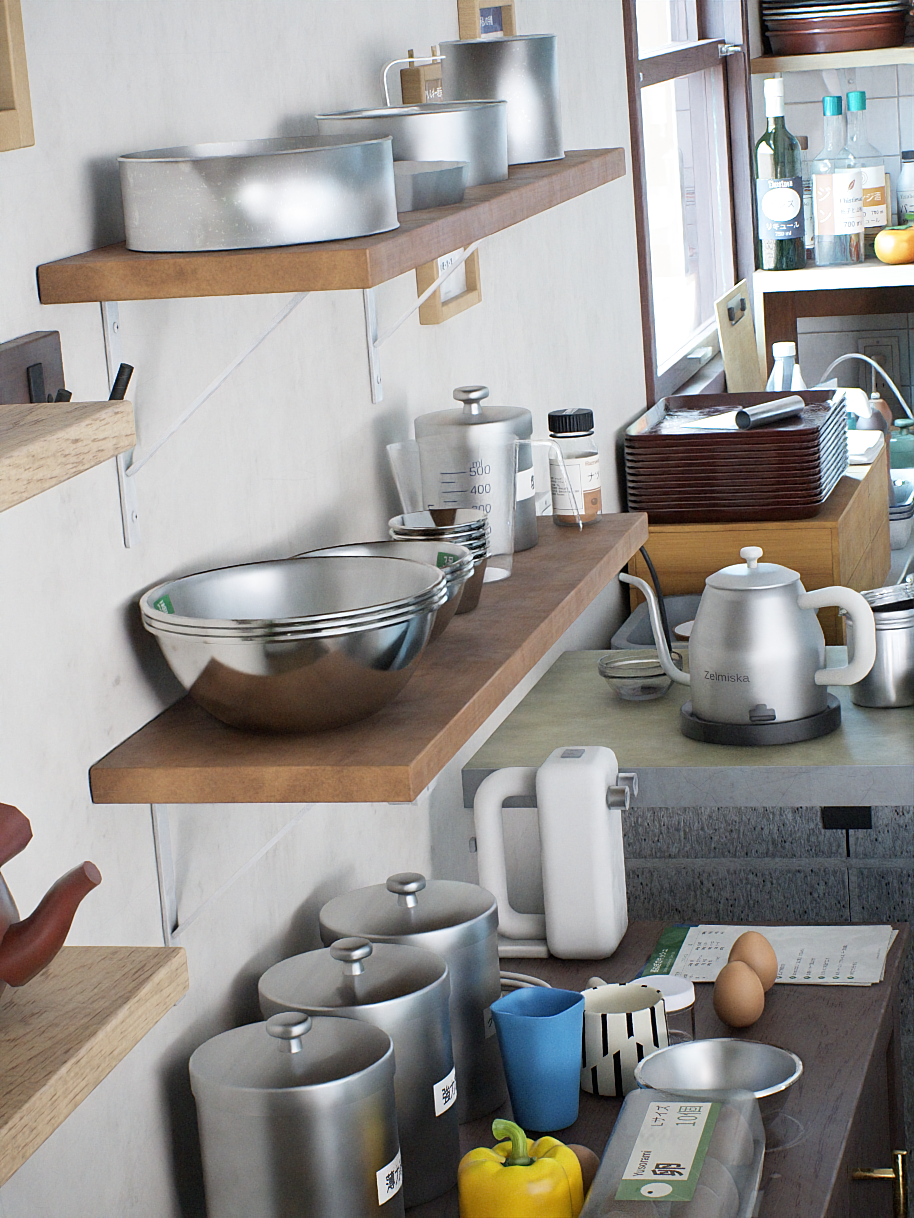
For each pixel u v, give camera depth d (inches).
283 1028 80.39
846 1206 92.14
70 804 75.96
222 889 81.78
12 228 73.07
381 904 93.16
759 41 196.31
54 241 75.70
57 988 57.50
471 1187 80.02
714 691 115.76
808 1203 84.35
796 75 202.63
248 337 90.80
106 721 78.53
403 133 89.73
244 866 81.47
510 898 122.66
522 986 102.44
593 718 121.28
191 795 76.50
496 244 122.66
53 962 59.08
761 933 107.48
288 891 93.53
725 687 115.37
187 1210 83.86
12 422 55.20
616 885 106.23
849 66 190.41
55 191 75.84
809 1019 98.82
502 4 121.18
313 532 96.92
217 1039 82.43
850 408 165.63
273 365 93.16
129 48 81.28
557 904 105.68
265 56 93.03
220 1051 81.40
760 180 186.66
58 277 74.23
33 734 73.68
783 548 143.11
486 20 120.42
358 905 93.27
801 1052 95.92
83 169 77.76
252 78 91.71
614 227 147.11
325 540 98.21
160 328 83.21
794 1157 87.63
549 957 106.99
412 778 75.04
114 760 77.61
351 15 102.51
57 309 75.80
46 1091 52.31
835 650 129.82
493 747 117.94
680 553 144.37
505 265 124.15
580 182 96.68
